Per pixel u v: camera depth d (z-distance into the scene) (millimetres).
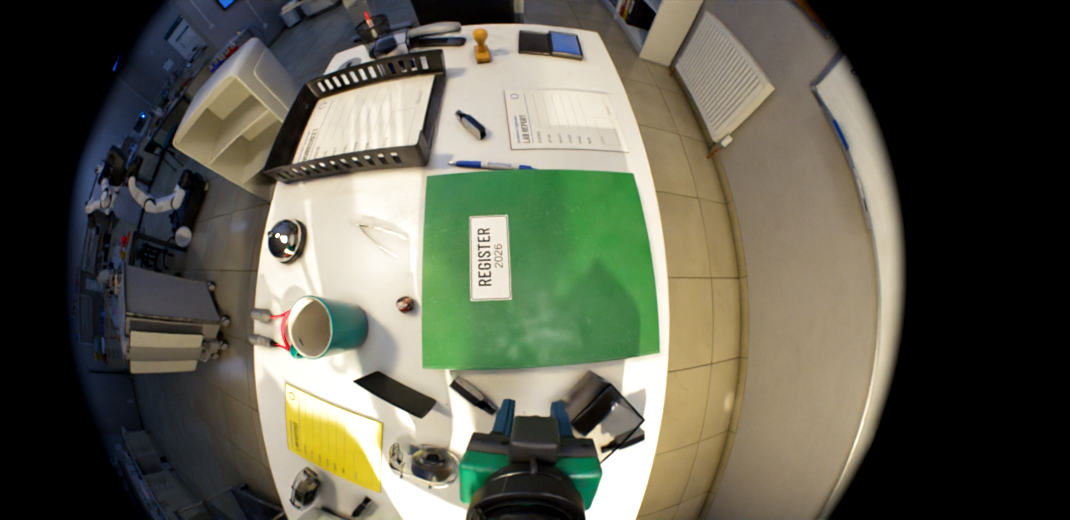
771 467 420
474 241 332
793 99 348
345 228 389
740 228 986
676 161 1151
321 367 354
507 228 332
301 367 356
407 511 303
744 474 586
